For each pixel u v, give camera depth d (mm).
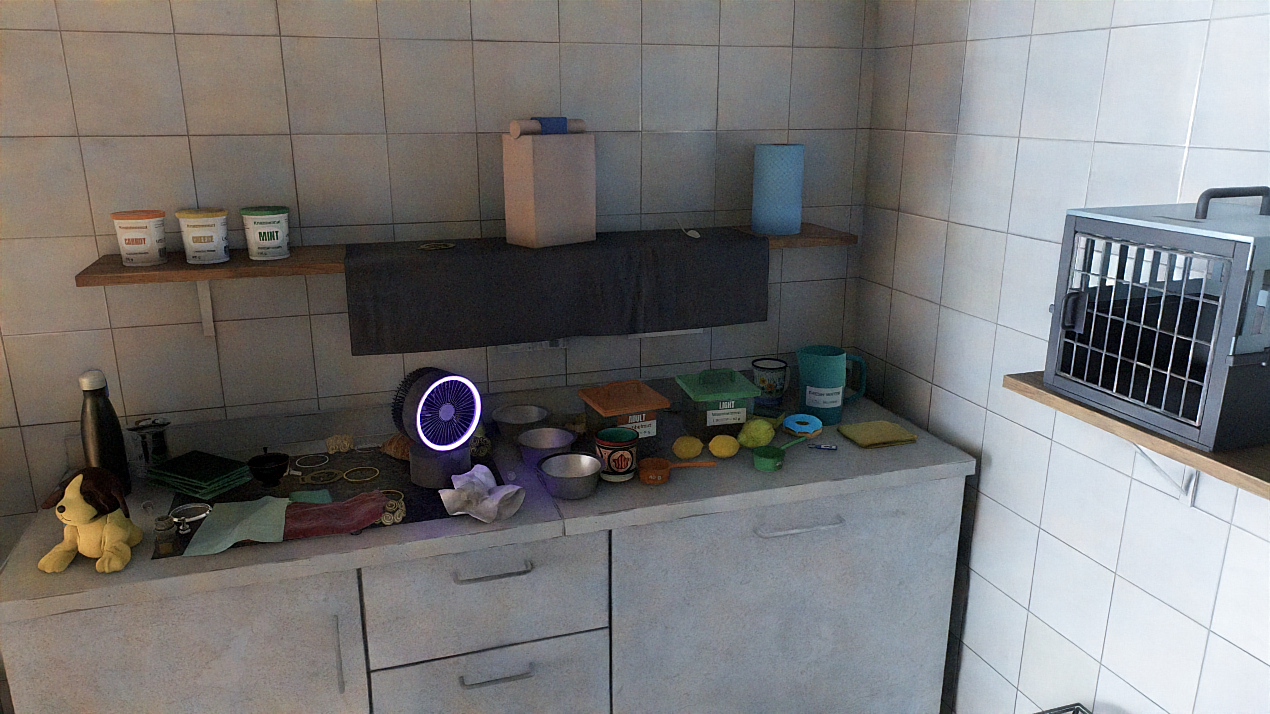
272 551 1607
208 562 1570
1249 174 1416
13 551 1610
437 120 2032
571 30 2073
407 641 1715
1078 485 1805
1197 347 1495
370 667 1705
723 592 1921
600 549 1796
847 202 2423
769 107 2279
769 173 2143
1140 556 1677
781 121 2300
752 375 2450
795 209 2172
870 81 2349
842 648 2071
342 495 1829
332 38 1921
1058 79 1762
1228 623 1519
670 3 2129
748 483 1892
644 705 1934
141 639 1553
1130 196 1628
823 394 2192
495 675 1797
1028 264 1881
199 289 1960
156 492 1846
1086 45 1692
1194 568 1571
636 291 2021
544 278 1940
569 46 2082
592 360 2309
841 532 1980
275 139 1937
